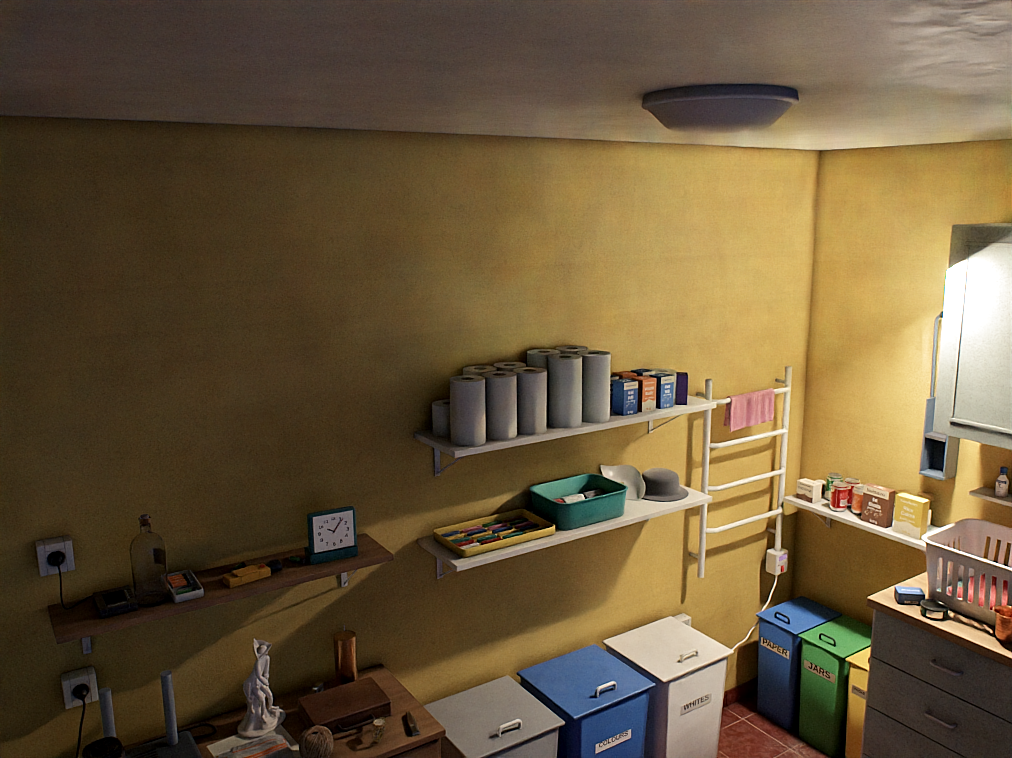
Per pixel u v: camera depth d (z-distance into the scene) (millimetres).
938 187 3161
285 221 2376
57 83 1472
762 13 970
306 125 2309
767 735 3601
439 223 2642
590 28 1051
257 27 1028
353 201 2476
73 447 2167
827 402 3679
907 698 2836
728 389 3493
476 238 2723
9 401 2071
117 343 2186
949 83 1550
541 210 2844
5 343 2047
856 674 3289
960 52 1226
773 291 3550
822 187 3581
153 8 922
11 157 1992
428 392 2716
